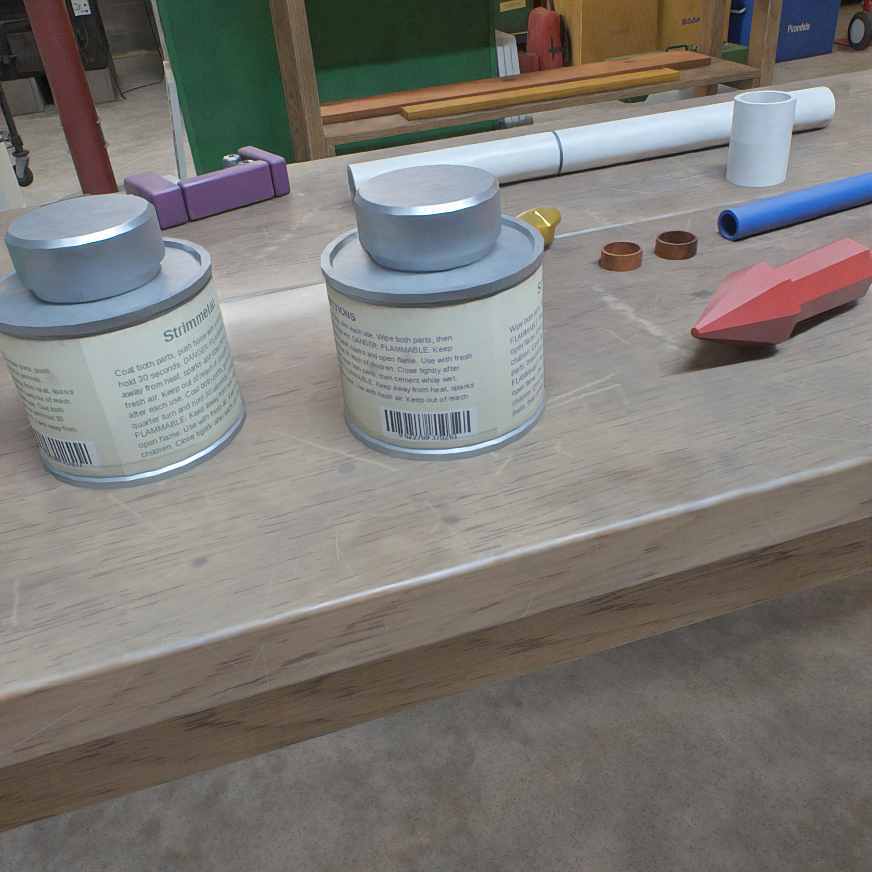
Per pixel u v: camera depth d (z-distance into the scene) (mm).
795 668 1274
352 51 2354
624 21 4440
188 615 240
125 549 267
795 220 442
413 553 254
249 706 329
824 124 583
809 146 557
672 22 4536
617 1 4376
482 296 264
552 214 448
